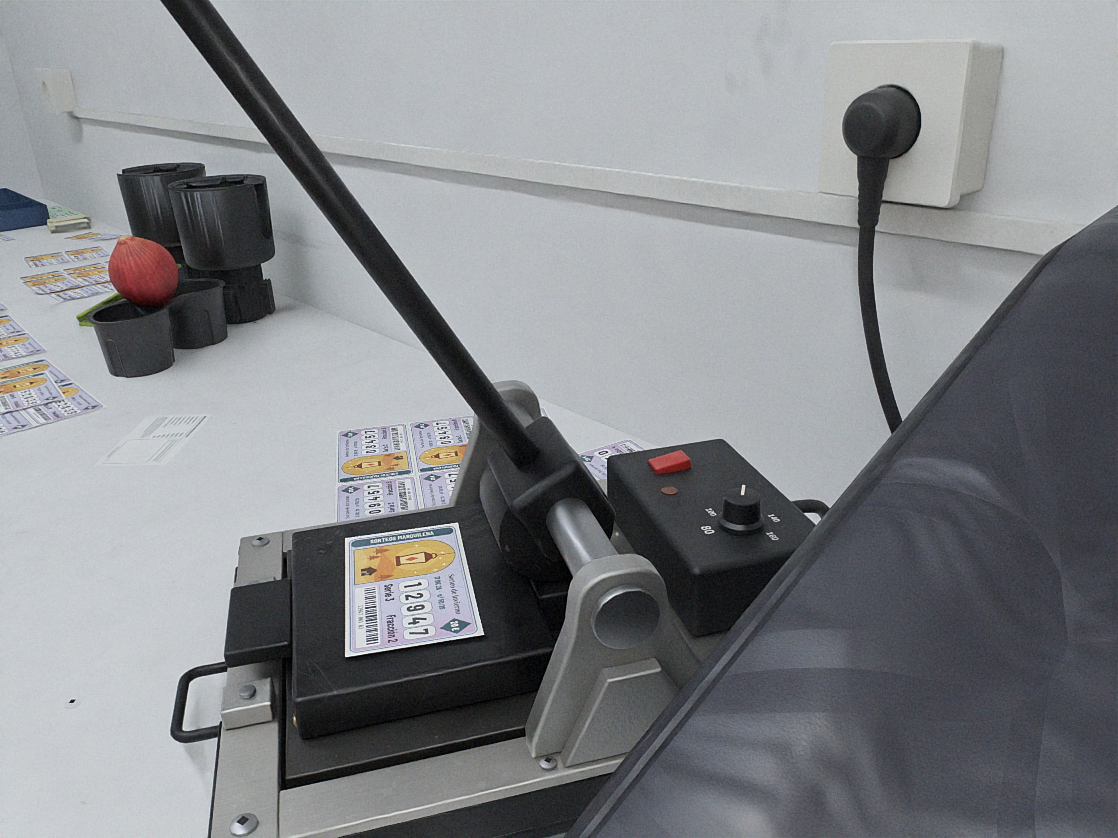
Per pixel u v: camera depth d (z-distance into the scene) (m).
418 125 0.906
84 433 0.843
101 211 1.856
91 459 0.789
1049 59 0.462
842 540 0.253
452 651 0.421
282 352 1.040
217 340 1.076
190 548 0.644
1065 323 0.278
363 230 0.394
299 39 1.036
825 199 0.571
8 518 0.695
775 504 0.504
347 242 0.397
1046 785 0.210
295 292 1.246
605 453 0.758
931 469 0.258
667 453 0.570
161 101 1.421
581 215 0.763
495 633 0.432
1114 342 0.272
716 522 0.489
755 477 0.535
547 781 0.382
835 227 0.584
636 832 0.215
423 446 0.787
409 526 0.529
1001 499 0.248
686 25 0.625
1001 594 0.237
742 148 0.620
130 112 1.546
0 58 2.060
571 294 0.802
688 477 0.538
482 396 0.438
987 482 0.251
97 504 0.711
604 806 0.226
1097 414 0.261
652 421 0.770
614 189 0.709
